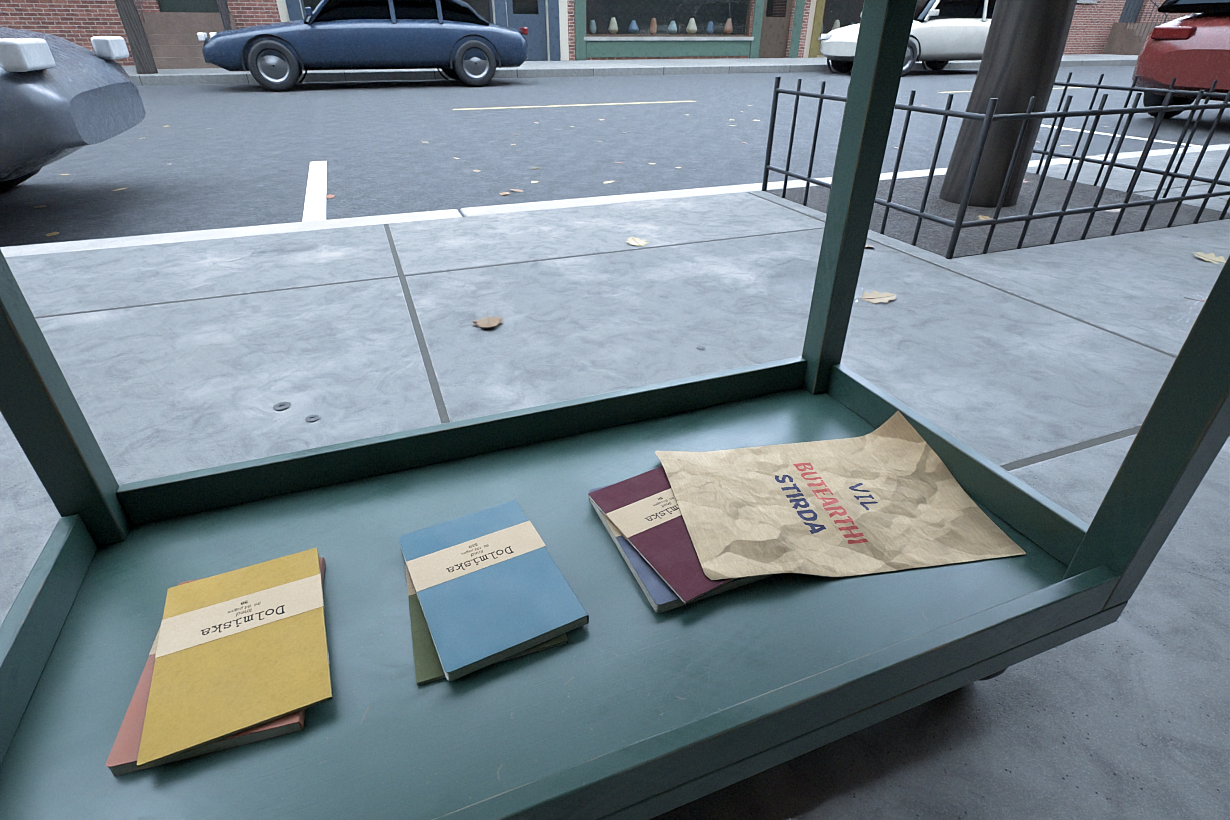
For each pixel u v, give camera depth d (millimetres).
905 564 613
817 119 2392
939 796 581
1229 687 679
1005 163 2460
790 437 808
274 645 514
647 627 550
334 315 1561
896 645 481
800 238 2156
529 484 723
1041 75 2317
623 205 2557
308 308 1600
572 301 1646
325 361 1344
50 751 454
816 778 595
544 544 616
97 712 480
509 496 704
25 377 539
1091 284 1766
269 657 504
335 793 429
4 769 443
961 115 1828
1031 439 1092
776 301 1649
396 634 543
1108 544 548
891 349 1401
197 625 530
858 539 644
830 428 827
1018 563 617
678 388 837
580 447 787
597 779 394
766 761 465
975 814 568
